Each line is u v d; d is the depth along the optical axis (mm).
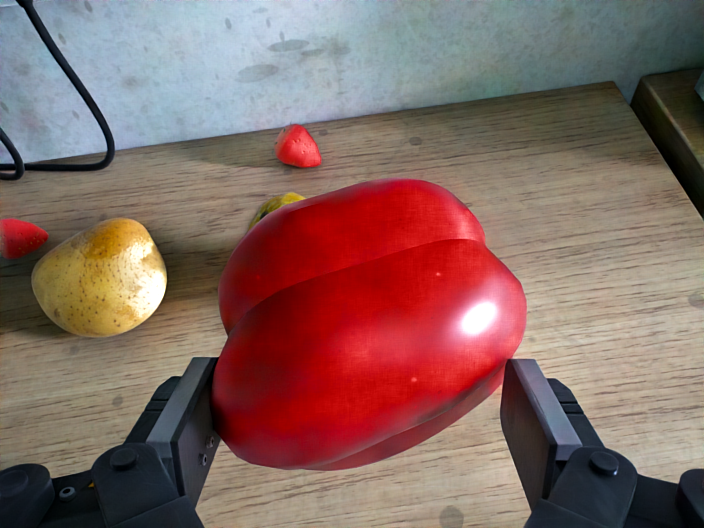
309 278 132
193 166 481
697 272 387
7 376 376
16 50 420
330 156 477
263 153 485
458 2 434
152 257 378
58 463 339
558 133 475
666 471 313
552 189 439
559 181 443
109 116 476
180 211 452
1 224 413
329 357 120
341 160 473
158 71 449
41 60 429
